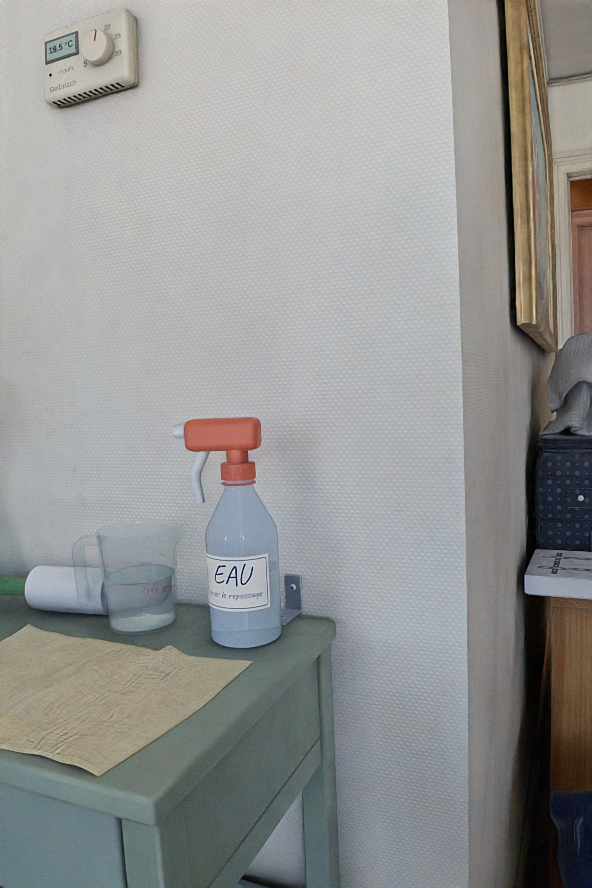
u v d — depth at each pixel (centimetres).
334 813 70.1
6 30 82.4
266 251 70.7
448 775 67.8
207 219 73.2
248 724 50.7
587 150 361.5
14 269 84.9
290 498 72.1
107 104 77.1
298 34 67.2
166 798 40.3
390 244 65.4
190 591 78.3
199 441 63.8
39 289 83.5
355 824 72.5
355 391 68.2
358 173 66.0
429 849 69.3
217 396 74.6
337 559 70.6
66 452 84.0
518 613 124.0
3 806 45.8
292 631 66.6
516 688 120.6
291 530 72.4
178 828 42.5
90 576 72.9
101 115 77.6
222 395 74.3
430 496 66.0
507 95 119.9
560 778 125.0
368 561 69.2
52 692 52.5
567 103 364.3
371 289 66.6
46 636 67.1
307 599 72.4
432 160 63.1
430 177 63.3
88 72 74.5
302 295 69.5
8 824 45.8
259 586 62.2
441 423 65.0
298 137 68.2
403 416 66.4
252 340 72.3
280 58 68.2
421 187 63.7
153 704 51.0
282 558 73.1
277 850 76.9
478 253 76.5
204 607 75.2
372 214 65.8
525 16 106.1
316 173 67.7
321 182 67.6
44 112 80.9
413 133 63.5
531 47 153.8
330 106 66.5
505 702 101.9
